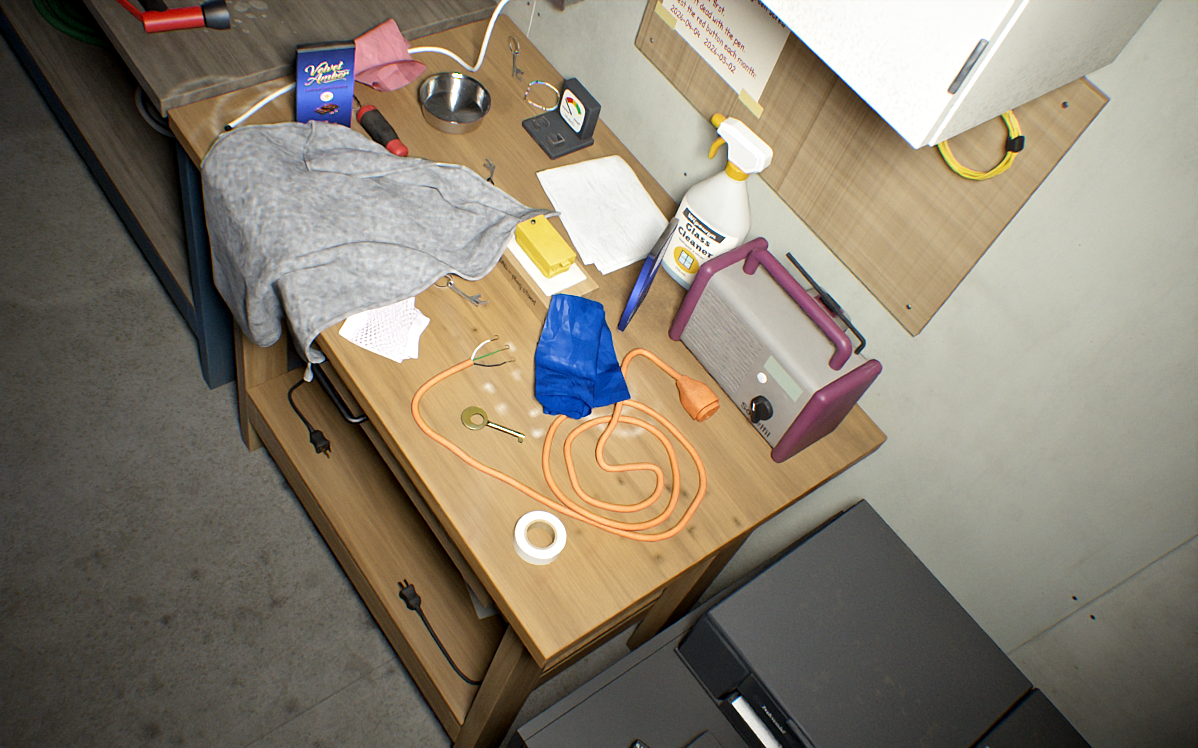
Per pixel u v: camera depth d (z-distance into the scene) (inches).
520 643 55.77
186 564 83.25
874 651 53.61
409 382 54.57
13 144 101.95
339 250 56.00
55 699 75.95
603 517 51.85
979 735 52.31
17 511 82.74
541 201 63.43
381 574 75.72
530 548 50.07
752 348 54.49
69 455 86.11
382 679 81.56
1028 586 55.68
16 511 82.72
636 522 52.89
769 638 52.79
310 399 82.25
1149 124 41.14
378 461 80.56
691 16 57.91
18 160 101.05
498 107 67.06
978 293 50.74
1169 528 47.58
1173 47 39.32
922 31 33.47
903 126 35.49
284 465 81.55
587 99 64.60
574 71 69.17
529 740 53.42
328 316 55.30
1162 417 45.68
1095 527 50.77
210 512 85.98
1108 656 53.31
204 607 81.72
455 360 55.91
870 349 57.93
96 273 96.02
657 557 52.07
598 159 65.33
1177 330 43.58
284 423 80.65
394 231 59.21
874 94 35.91
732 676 53.63
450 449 52.71
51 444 86.30
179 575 82.66
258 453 89.70
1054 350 48.64
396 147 62.04
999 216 47.54
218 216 60.20
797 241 59.08
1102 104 41.81
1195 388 43.96
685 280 61.45
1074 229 45.43
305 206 57.66
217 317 84.54
